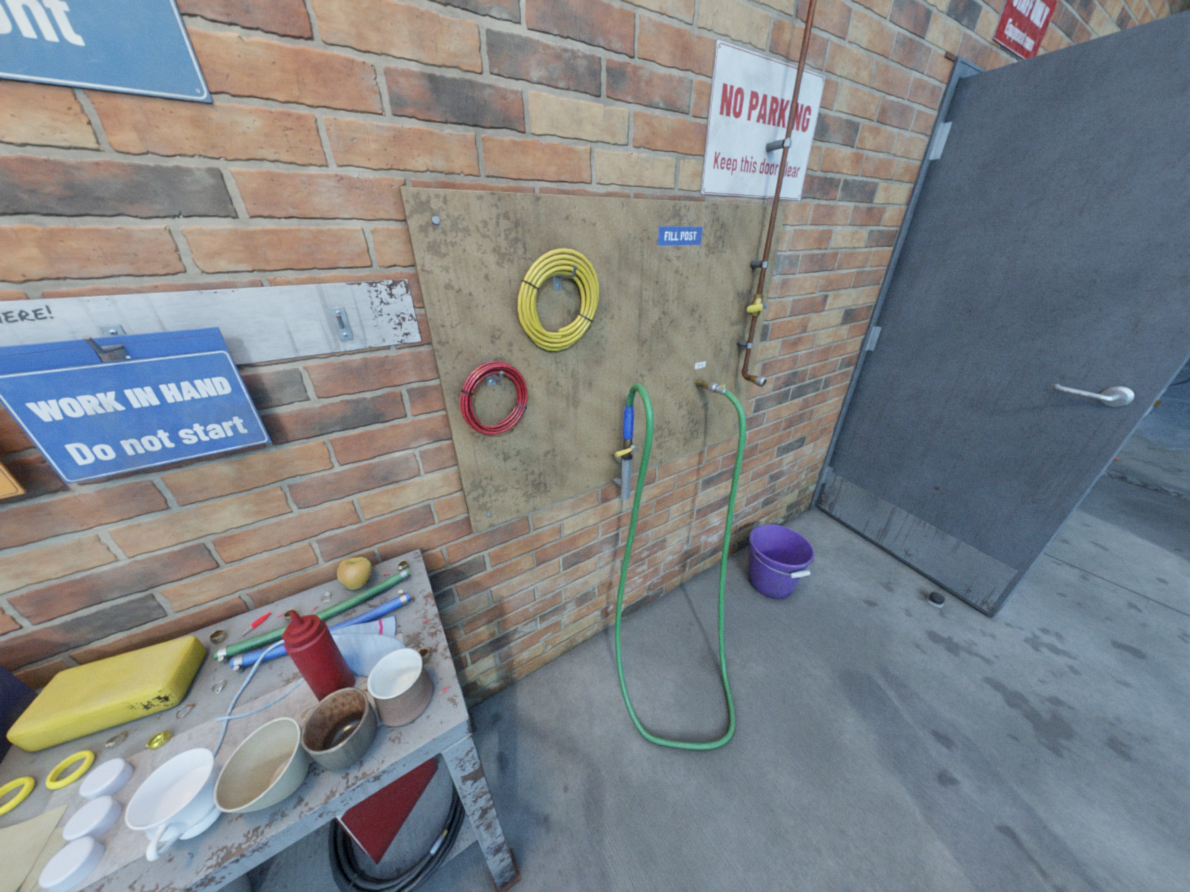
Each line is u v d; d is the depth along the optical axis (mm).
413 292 743
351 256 671
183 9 484
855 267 1535
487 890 968
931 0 1172
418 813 938
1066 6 1601
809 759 1201
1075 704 1330
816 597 1744
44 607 639
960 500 1640
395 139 640
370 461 827
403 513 916
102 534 641
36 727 560
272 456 727
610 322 993
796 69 1006
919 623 1618
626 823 1076
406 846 887
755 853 1019
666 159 915
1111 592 1743
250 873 852
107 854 478
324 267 657
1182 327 1078
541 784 1156
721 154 987
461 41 636
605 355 1026
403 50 603
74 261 516
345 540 867
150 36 477
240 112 541
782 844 1033
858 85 1151
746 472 1724
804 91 1048
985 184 1380
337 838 883
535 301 841
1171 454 2820
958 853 1013
